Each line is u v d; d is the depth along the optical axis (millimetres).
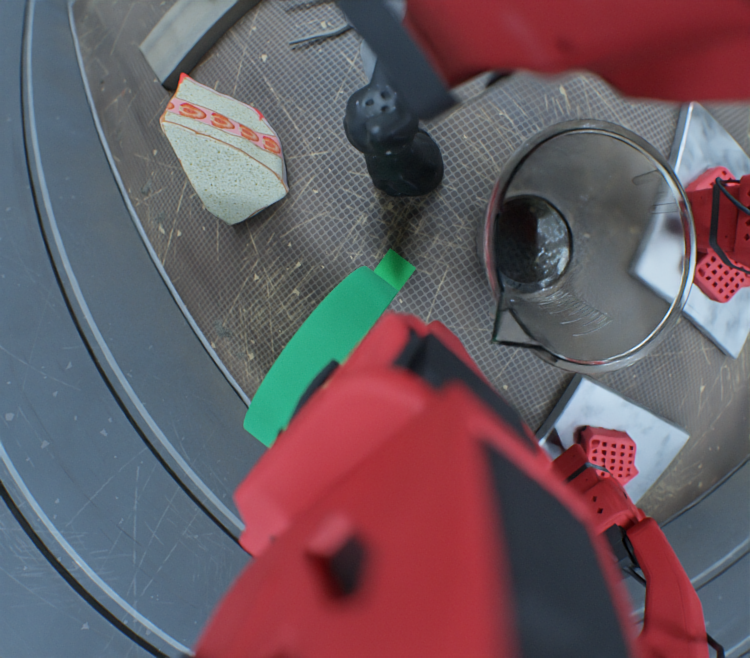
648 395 211
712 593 125
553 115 164
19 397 90
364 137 101
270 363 258
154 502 146
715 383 193
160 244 243
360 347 52
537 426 236
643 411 200
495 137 178
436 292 217
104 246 195
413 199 201
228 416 248
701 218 117
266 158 175
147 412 178
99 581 82
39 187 135
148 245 247
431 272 214
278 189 194
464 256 207
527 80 159
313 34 162
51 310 131
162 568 121
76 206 172
